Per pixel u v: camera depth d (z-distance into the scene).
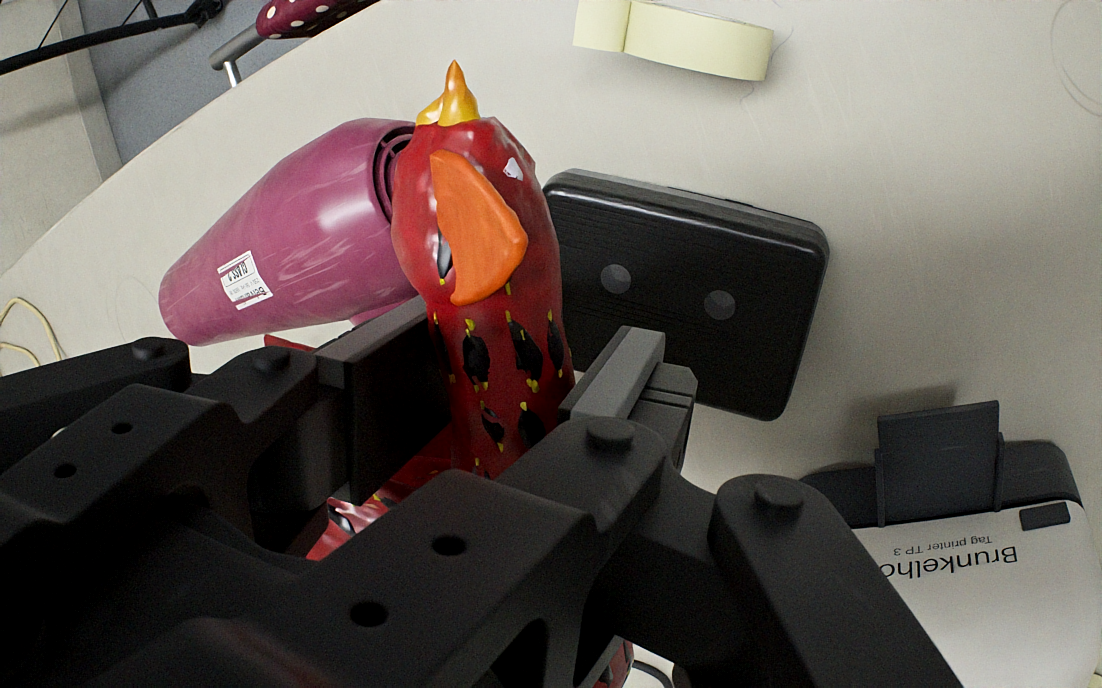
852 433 0.315
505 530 0.051
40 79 1.384
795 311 0.270
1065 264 0.242
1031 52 0.211
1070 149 0.221
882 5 0.230
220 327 0.344
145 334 0.469
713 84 0.271
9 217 1.311
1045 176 0.231
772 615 0.051
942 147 0.246
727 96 0.271
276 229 0.275
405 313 0.112
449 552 0.051
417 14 0.298
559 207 0.286
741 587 0.058
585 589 0.060
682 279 0.281
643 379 0.101
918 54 0.233
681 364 0.298
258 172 0.368
